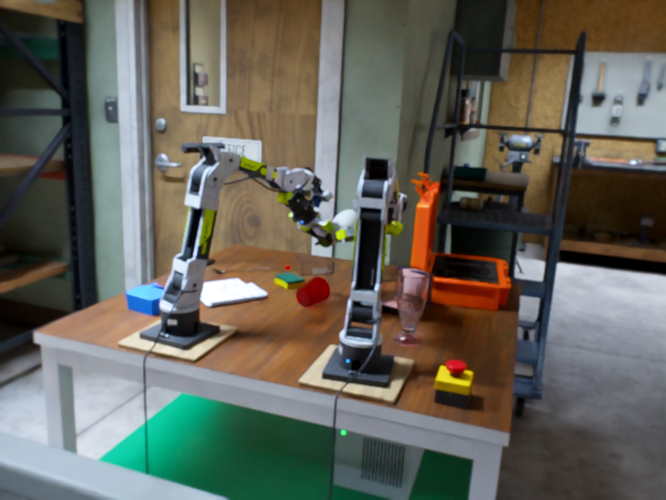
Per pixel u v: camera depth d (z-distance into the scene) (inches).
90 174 112.81
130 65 104.19
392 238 96.16
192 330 55.29
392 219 59.28
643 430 97.90
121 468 19.56
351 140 93.72
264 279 76.98
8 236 123.54
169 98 107.03
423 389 49.05
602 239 203.24
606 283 184.14
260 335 58.55
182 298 54.33
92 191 113.50
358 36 89.89
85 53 107.42
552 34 217.76
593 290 175.93
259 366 51.71
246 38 99.52
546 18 217.33
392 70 89.22
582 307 159.65
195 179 54.67
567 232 215.52
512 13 139.27
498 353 57.20
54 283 121.89
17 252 119.37
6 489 19.70
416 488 65.29
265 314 64.38
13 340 100.10
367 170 49.89
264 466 67.80
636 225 221.60
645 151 215.41
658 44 207.05
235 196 106.63
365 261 50.92
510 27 134.65
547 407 103.93
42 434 87.84
